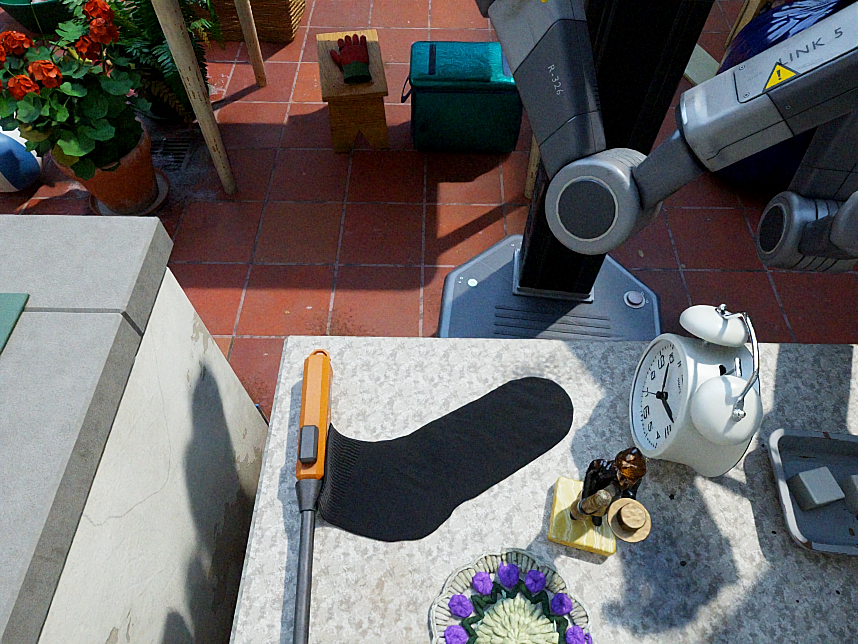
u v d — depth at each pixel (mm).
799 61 395
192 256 1622
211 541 966
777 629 405
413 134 1790
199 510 913
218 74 2101
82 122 1401
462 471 464
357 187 1778
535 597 412
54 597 565
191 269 1596
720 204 1744
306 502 422
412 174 1811
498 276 1272
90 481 594
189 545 877
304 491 425
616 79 797
